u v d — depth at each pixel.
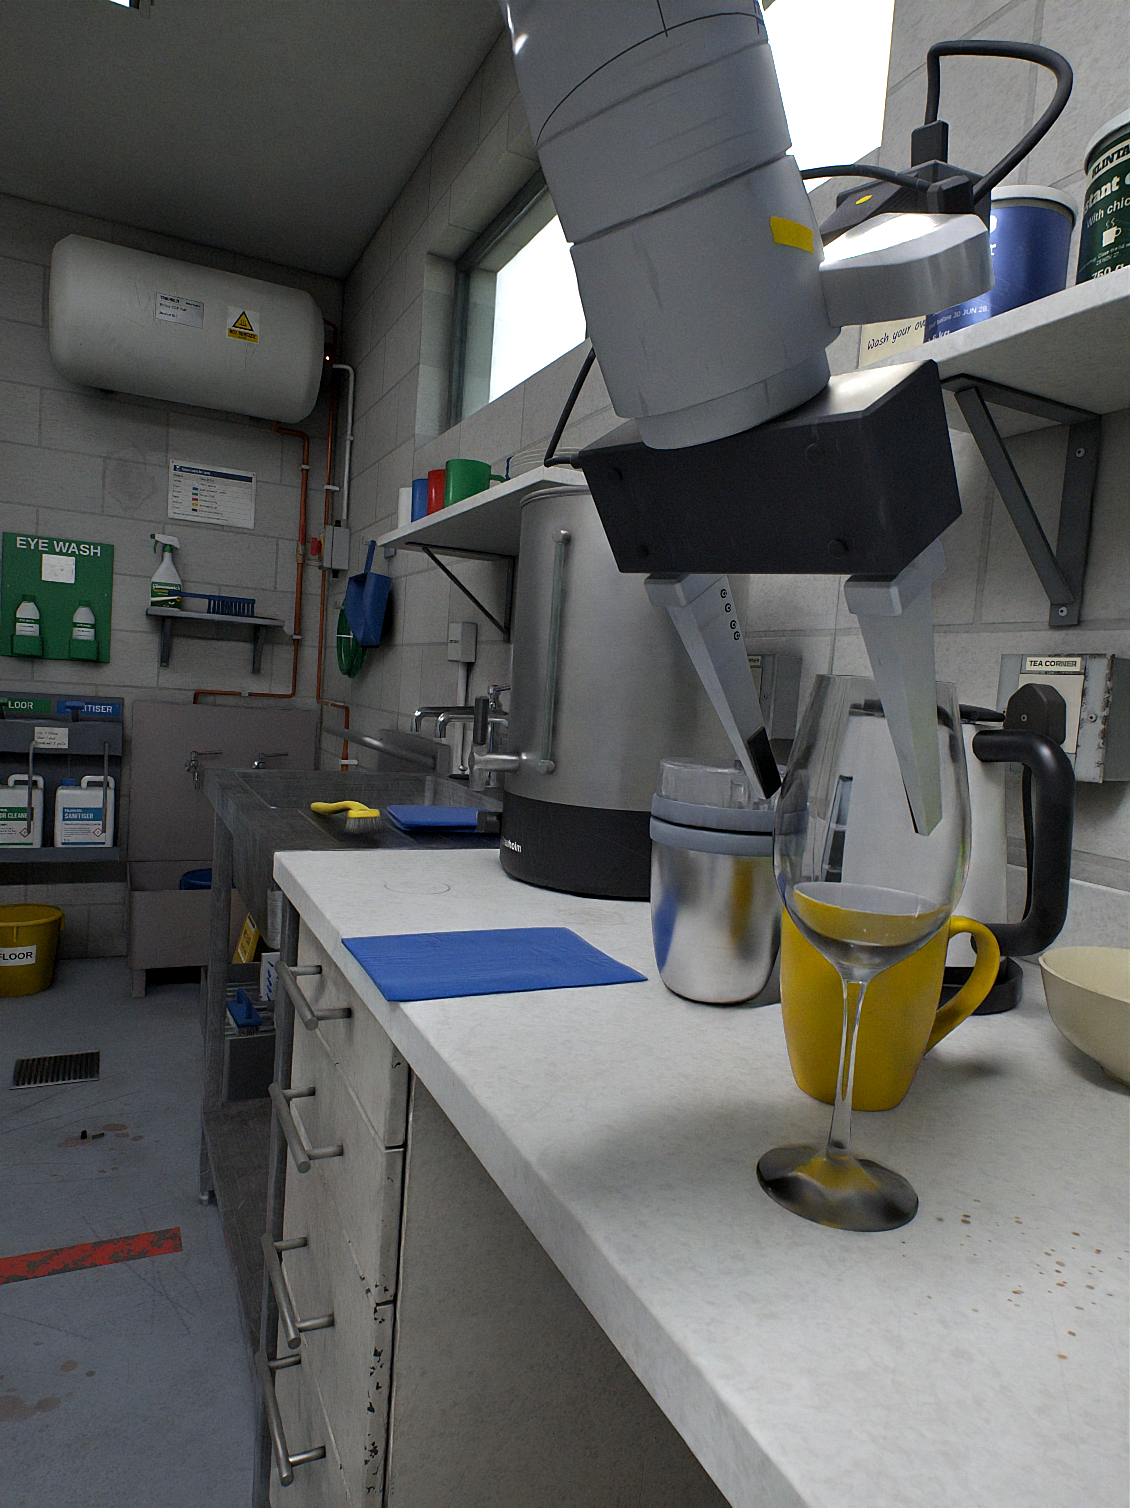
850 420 0.259
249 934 2.985
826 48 1.297
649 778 0.936
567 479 1.228
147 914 3.010
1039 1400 0.295
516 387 1.988
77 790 3.197
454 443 2.342
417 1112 0.746
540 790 0.967
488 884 0.985
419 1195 0.754
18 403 3.144
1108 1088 0.553
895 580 0.289
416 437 2.661
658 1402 0.321
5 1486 1.240
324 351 3.260
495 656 2.045
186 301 2.923
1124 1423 0.288
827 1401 0.288
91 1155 2.071
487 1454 0.805
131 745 3.378
